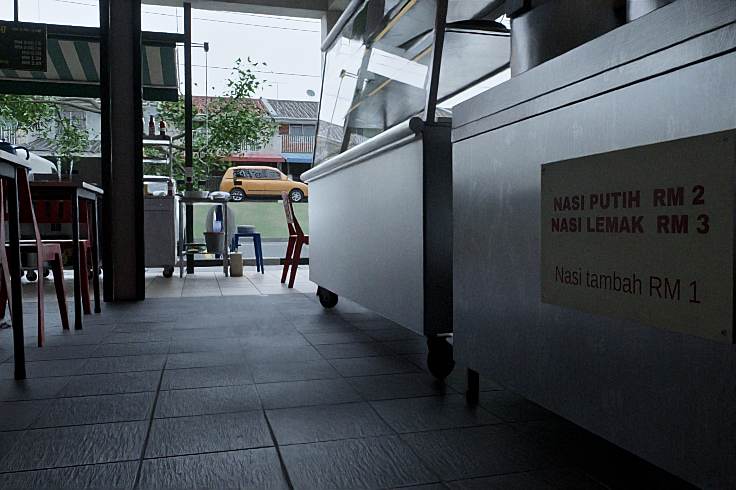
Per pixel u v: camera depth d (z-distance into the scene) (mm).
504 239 1508
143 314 3673
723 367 881
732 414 867
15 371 2102
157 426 1602
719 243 879
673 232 964
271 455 1396
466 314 1728
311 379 2089
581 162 1194
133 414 1708
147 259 6192
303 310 3811
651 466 1320
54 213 4015
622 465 1326
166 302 4254
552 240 1294
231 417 1675
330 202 3317
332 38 3728
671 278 970
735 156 854
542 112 1337
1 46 5740
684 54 945
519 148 1433
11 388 1989
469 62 2431
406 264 2117
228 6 6937
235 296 4600
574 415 1234
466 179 1717
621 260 1084
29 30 5800
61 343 2763
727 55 868
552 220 1294
